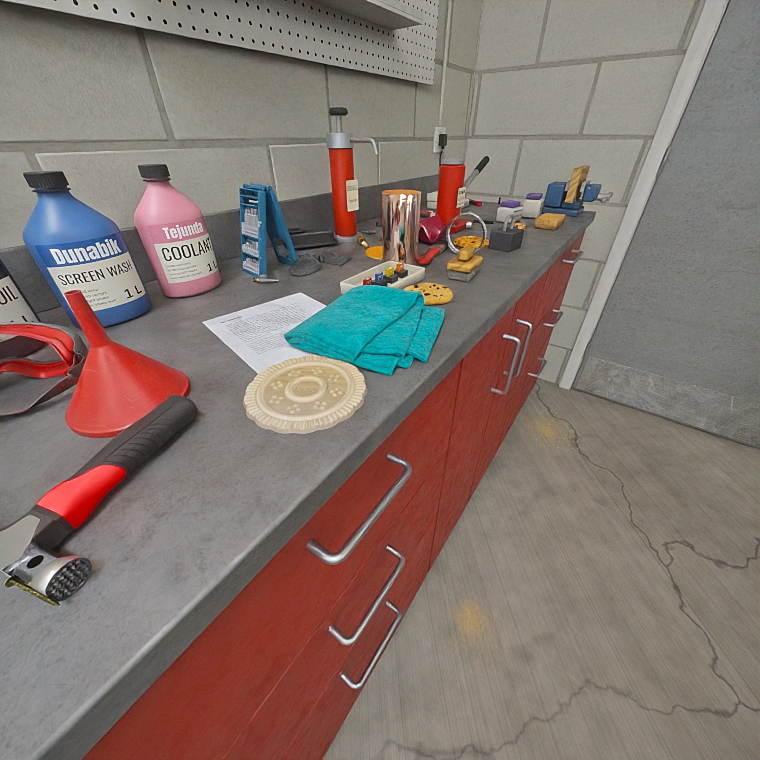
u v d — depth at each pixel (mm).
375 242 915
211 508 264
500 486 1337
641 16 1102
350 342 420
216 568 227
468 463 920
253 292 627
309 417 340
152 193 529
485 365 696
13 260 516
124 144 592
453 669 880
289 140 844
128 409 329
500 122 1456
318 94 865
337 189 855
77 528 251
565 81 1278
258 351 455
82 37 511
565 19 1203
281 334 493
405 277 677
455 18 1205
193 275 595
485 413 876
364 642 649
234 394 380
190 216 561
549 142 1393
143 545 240
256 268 694
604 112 1257
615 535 1171
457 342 472
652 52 1125
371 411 355
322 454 308
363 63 916
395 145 1171
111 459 270
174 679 240
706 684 854
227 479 286
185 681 251
